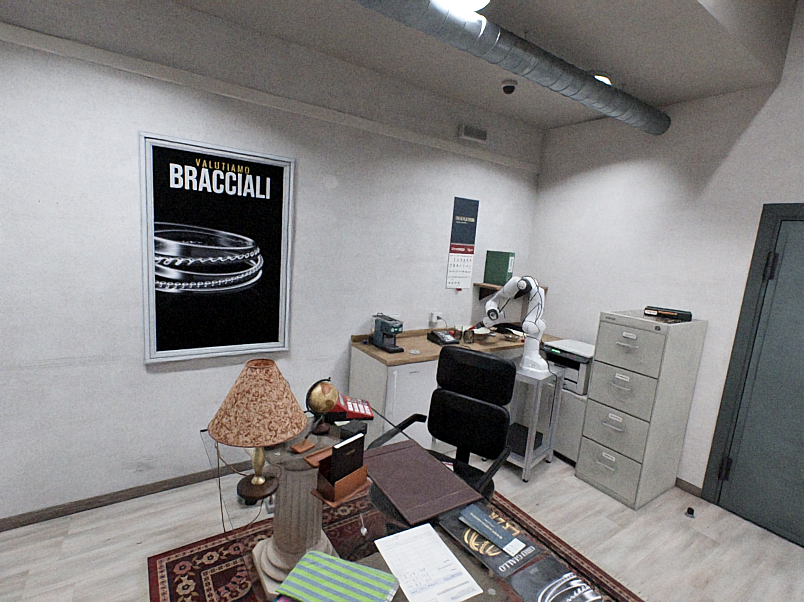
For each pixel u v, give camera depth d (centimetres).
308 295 293.7
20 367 211.0
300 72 263.4
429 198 339.1
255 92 248.0
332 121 278.7
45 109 199.2
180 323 249.0
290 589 108.7
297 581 111.5
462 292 379.6
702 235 295.1
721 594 214.4
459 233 364.1
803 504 254.0
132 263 230.4
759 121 267.0
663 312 285.5
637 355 274.1
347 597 107.8
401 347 300.9
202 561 208.4
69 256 214.2
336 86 278.3
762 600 212.6
